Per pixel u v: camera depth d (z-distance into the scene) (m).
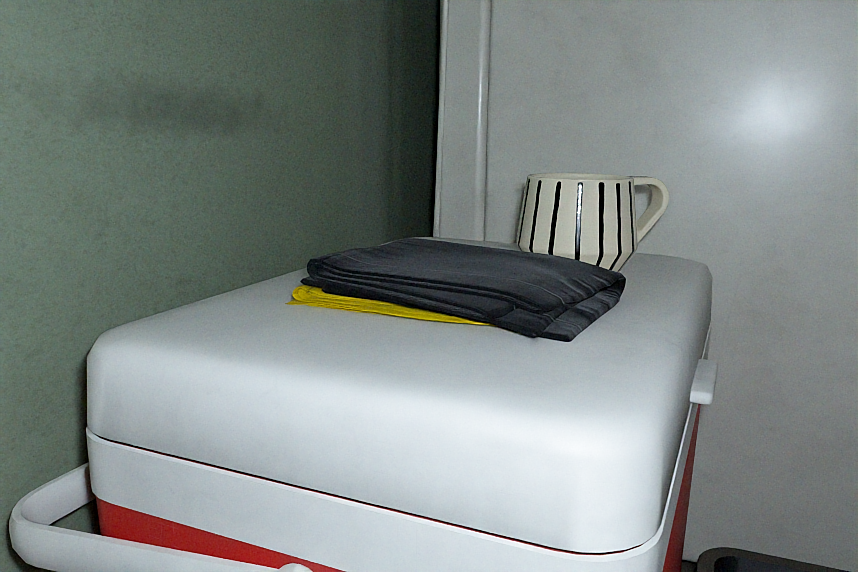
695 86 0.699
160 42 0.552
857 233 0.668
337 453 0.320
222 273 0.645
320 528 0.330
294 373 0.334
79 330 0.510
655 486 0.290
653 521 0.292
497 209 0.803
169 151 0.572
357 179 0.849
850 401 0.697
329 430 0.320
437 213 0.775
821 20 0.647
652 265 0.601
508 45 0.764
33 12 0.455
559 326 0.396
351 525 0.322
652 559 0.294
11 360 0.464
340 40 0.785
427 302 0.405
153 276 0.569
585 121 0.747
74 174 0.494
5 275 0.455
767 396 0.726
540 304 0.396
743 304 0.719
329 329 0.403
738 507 0.759
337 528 0.326
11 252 0.457
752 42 0.673
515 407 0.295
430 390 0.313
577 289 0.434
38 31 0.459
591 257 0.533
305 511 0.331
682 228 0.728
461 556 0.302
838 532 0.724
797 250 0.690
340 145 0.807
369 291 0.423
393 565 0.317
